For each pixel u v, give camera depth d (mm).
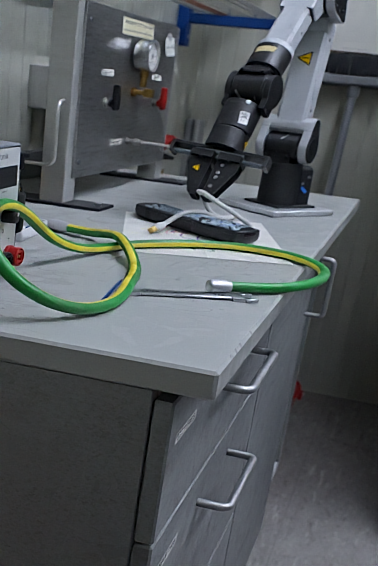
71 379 635
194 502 811
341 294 2548
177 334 676
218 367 607
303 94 1354
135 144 1431
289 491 2004
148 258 949
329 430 2389
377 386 2613
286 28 1230
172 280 856
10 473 680
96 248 928
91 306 694
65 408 645
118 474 651
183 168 2497
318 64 1342
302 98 1356
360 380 2622
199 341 664
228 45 2402
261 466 1374
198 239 1089
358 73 2263
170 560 761
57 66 1183
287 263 994
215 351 643
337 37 2297
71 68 1178
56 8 1157
